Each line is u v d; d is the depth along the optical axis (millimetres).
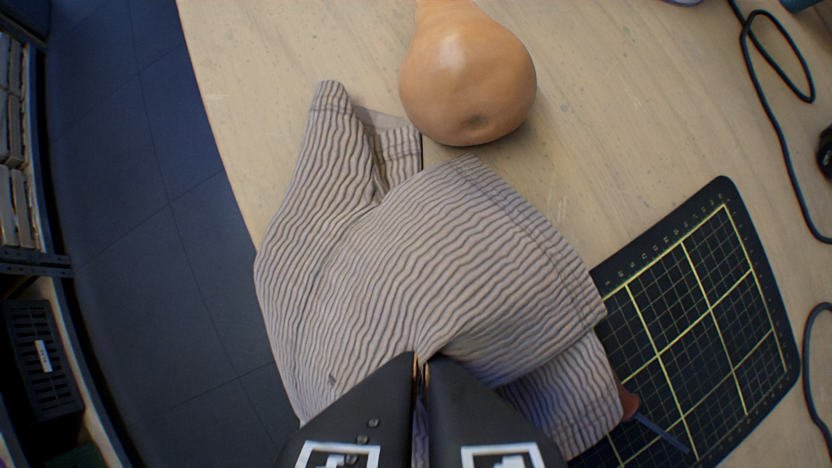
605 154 216
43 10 1190
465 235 164
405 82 171
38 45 1161
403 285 157
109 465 916
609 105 220
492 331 148
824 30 236
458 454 82
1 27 949
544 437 87
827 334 202
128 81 1188
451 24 158
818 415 195
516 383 187
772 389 195
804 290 206
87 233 1123
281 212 197
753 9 234
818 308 199
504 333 152
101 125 1169
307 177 196
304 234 195
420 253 160
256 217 213
